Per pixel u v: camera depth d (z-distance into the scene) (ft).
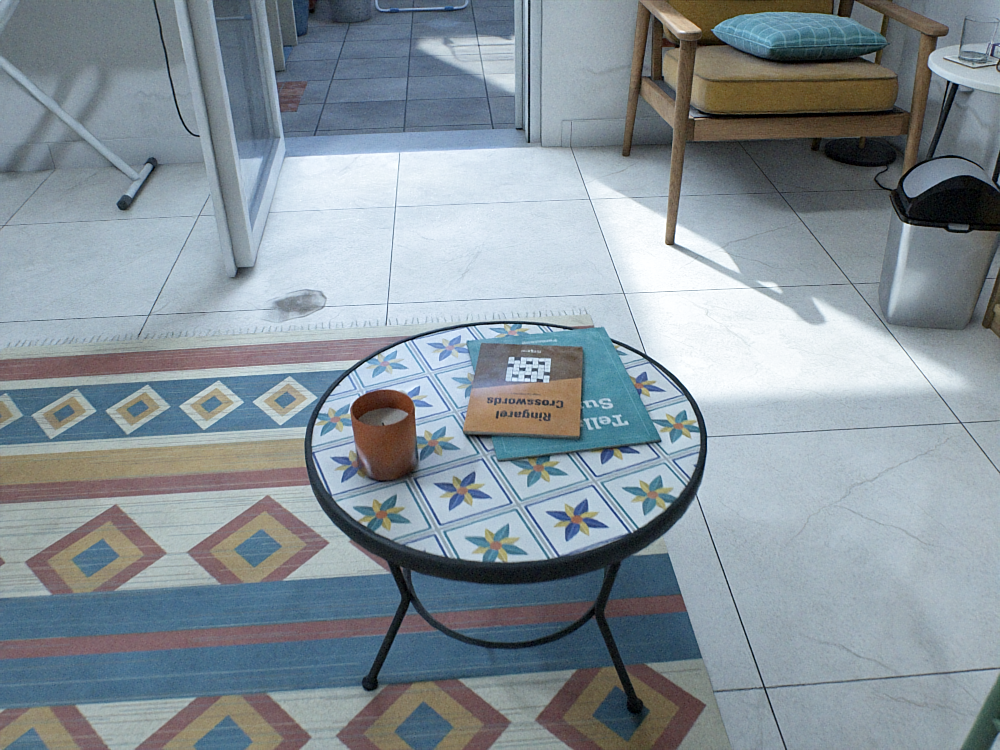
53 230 8.936
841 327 7.188
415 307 7.545
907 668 4.491
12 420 6.305
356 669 4.537
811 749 4.133
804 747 4.143
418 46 14.421
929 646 4.599
